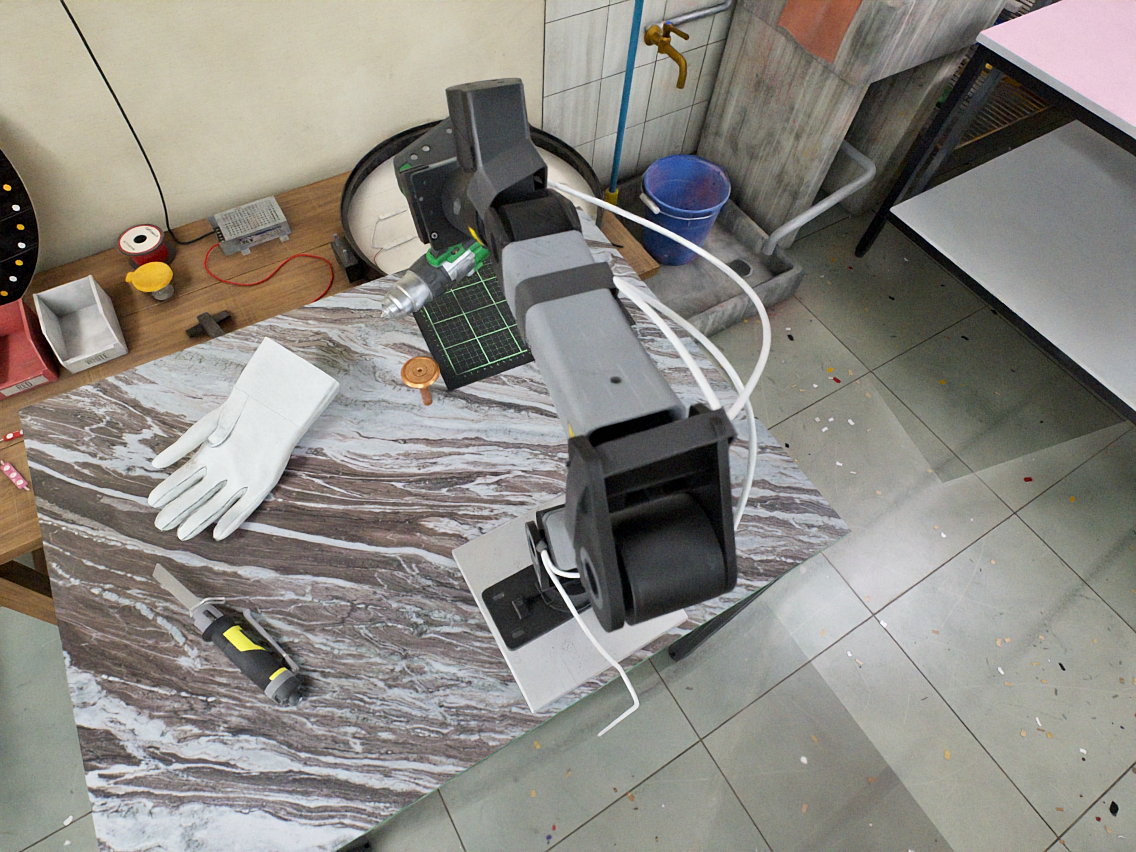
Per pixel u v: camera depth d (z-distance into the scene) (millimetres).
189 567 735
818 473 1799
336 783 632
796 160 1946
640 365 363
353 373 881
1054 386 1988
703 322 1928
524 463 821
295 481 795
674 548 345
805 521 795
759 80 1936
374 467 809
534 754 1413
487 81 496
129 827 607
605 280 410
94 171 1346
